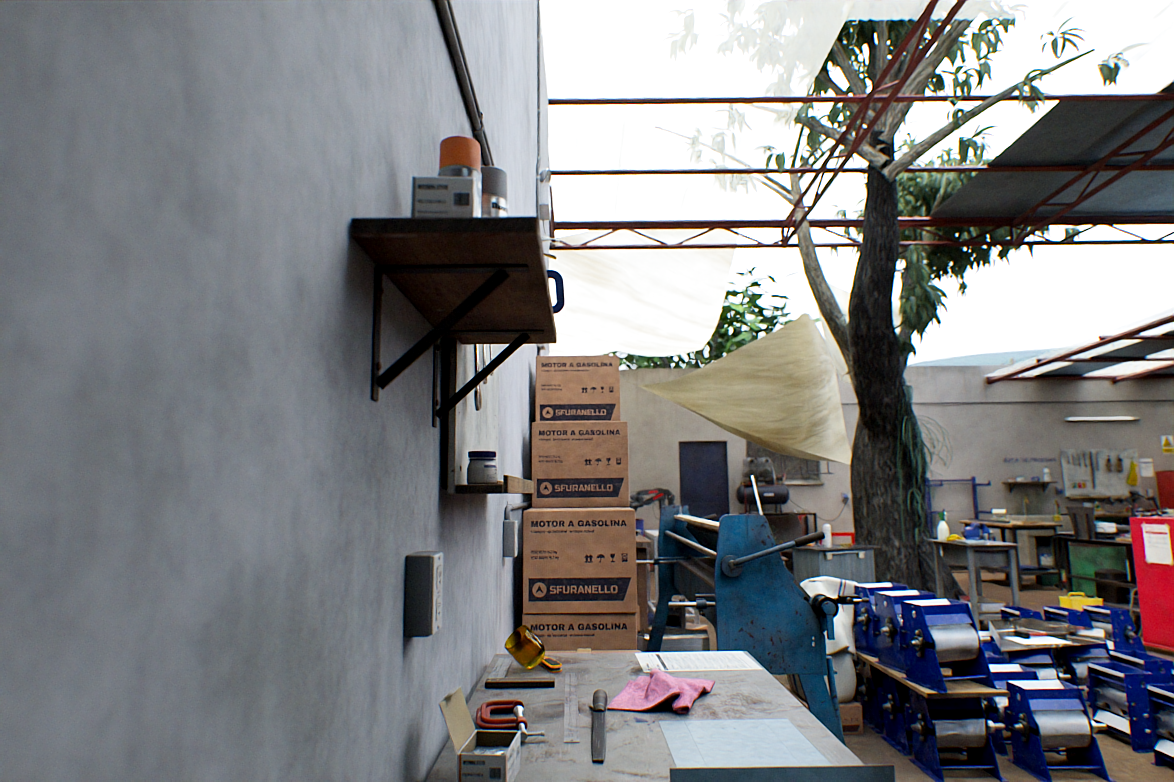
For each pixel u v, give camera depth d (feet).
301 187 2.294
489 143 7.130
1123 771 10.969
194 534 1.641
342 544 2.649
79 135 1.276
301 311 2.283
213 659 1.719
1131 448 40.254
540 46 17.053
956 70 21.231
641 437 40.245
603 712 4.641
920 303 24.453
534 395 13.562
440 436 4.506
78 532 1.263
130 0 1.426
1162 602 18.687
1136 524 19.412
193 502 1.638
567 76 20.364
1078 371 39.711
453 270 3.134
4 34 1.112
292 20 2.235
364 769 2.885
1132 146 24.483
